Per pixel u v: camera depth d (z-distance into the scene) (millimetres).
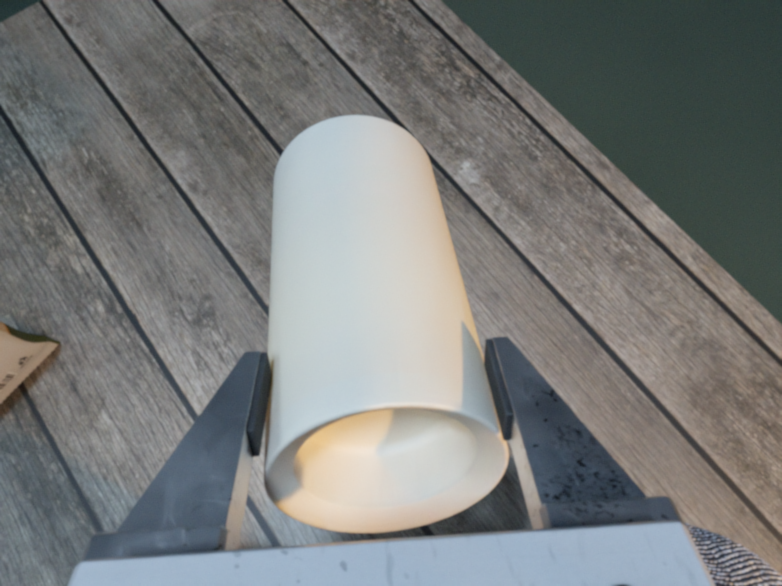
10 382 450
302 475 196
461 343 189
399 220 219
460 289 216
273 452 171
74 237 504
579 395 444
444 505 207
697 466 425
